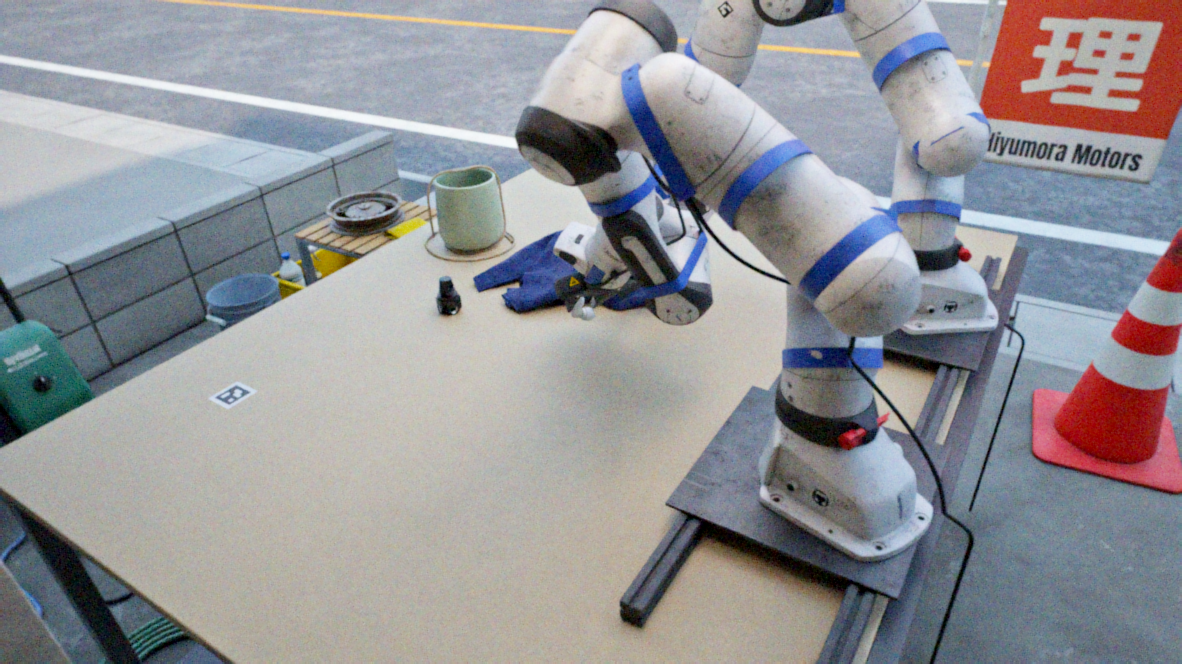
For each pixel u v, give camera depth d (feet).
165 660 5.761
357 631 2.832
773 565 3.025
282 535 3.255
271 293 9.031
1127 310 6.803
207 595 2.998
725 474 3.308
